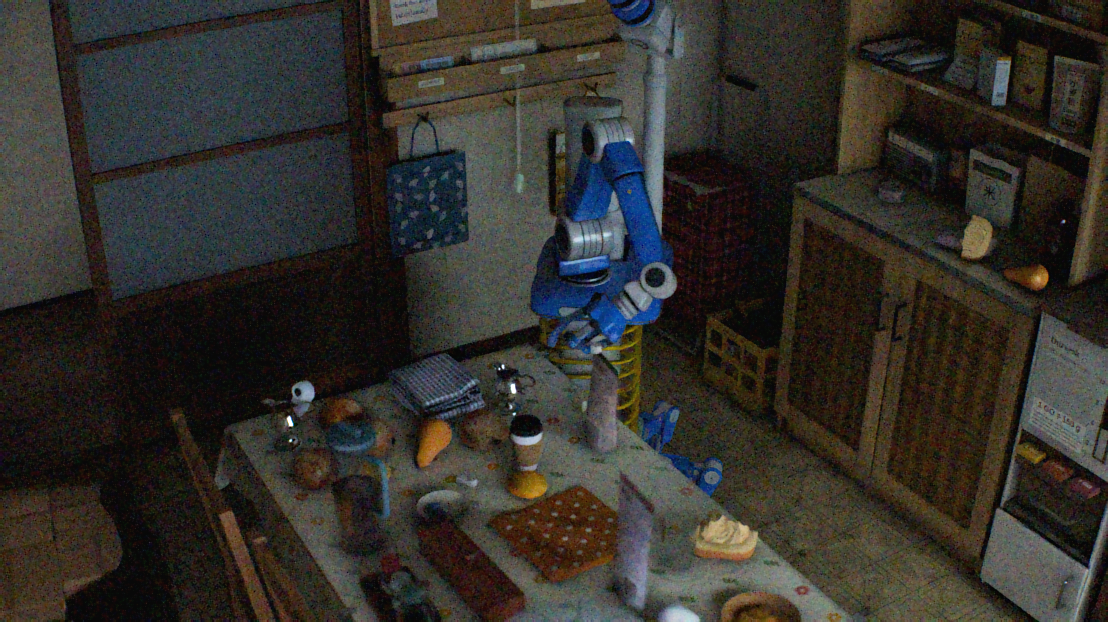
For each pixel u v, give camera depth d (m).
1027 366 2.881
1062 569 2.848
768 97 4.150
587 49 3.952
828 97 3.880
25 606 2.468
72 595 2.575
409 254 4.032
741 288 4.283
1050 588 2.898
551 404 2.734
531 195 4.171
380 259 3.985
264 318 3.897
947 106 3.416
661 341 4.421
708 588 2.174
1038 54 2.897
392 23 3.643
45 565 2.594
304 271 3.899
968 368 3.036
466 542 2.231
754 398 3.947
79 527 2.727
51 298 4.731
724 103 4.377
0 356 4.369
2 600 2.481
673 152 4.393
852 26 3.327
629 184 2.650
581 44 4.006
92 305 4.728
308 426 2.663
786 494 3.589
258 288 3.842
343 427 2.182
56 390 4.151
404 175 3.836
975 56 3.110
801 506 3.535
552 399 2.753
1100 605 2.785
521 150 4.077
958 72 3.135
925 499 3.295
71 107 3.294
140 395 3.786
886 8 3.363
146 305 3.662
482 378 2.837
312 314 3.978
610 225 2.945
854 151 3.530
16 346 4.436
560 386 2.802
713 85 4.356
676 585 2.184
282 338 3.959
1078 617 2.869
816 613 2.103
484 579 2.137
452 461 2.542
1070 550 2.833
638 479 2.477
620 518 2.123
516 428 2.455
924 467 3.271
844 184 3.478
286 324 3.946
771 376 3.925
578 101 2.980
